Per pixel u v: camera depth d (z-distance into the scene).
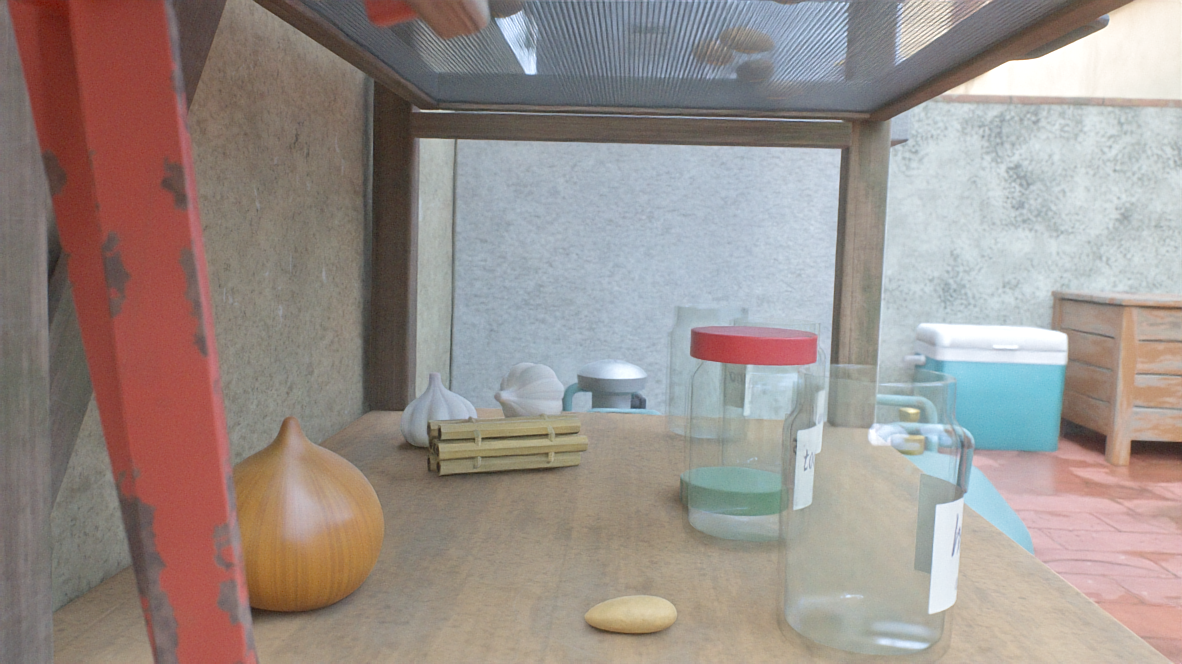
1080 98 3.095
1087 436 3.122
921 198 3.149
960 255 3.157
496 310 1.305
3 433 0.307
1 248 0.302
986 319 3.171
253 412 0.630
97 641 0.368
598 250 1.292
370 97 0.878
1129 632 0.407
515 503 0.579
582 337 1.302
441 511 0.557
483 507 0.569
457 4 0.179
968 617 0.419
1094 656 0.382
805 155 1.268
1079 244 3.136
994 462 2.685
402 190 0.862
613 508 0.575
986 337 2.825
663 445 0.761
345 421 0.834
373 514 0.406
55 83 0.230
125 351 0.224
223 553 0.227
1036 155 3.119
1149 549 1.920
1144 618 1.548
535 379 0.773
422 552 0.484
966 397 2.843
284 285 0.679
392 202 0.863
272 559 0.376
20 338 0.313
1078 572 1.766
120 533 0.468
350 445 0.726
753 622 0.406
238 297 0.599
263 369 0.645
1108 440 2.719
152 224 0.222
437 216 1.195
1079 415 2.915
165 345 0.224
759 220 1.278
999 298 3.163
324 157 0.756
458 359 1.313
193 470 0.226
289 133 0.679
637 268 1.291
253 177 0.617
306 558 0.379
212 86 0.552
